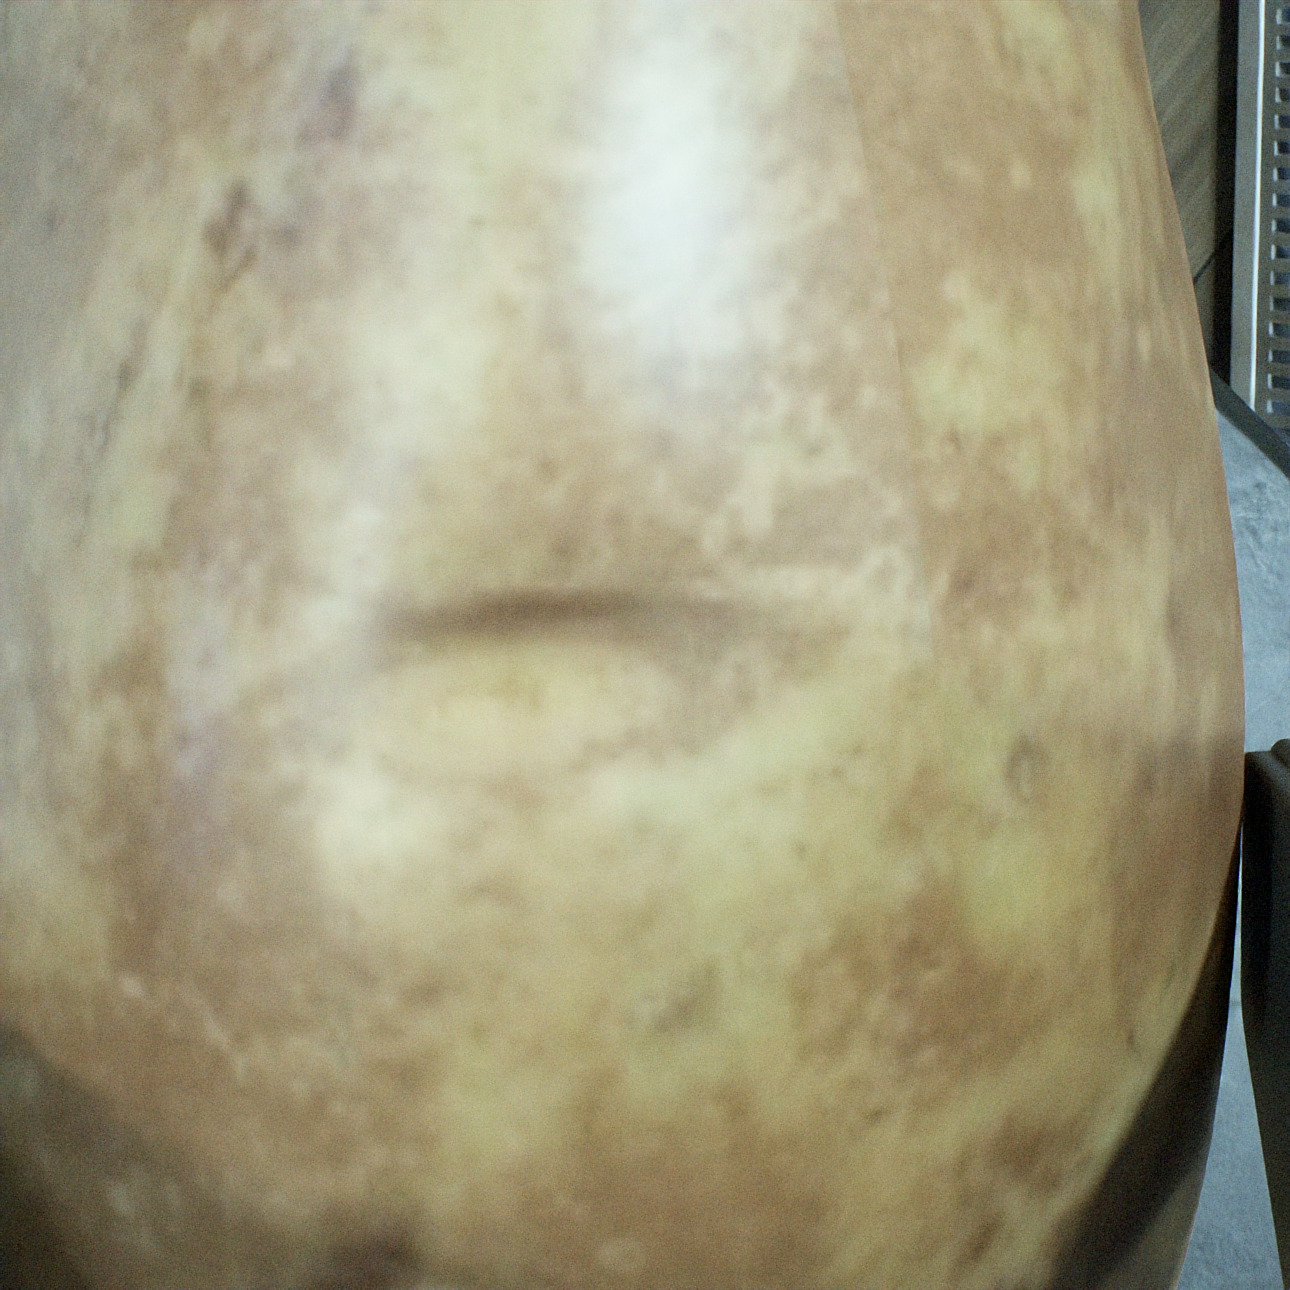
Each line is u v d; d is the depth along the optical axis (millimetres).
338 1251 108
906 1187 111
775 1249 110
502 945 105
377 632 105
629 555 104
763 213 105
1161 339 120
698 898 105
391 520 104
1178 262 126
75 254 112
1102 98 116
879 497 106
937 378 108
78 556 110
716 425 104
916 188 108
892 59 108
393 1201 107
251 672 106
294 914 106
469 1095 106
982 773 109
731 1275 109
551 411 103
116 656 108
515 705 105
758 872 106
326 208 105
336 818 105
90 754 109
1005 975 112
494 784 105
